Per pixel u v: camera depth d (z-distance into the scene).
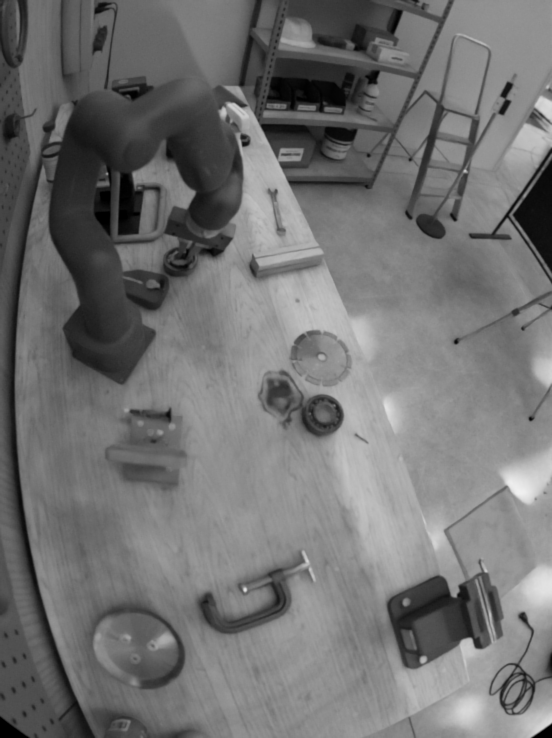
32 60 0.743
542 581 1.524
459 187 2.496
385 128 2.145
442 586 0.644
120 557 0.588
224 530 0.649
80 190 0.533
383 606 0.625
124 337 0.695
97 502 0.624
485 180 3.141
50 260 0.831
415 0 1.412
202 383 0.769
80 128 0.420
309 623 0.593
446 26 1.836
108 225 0.886
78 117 0.416
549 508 1.733
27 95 0.775
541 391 2.089
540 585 1.512
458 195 2.508
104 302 0.588
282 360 0.825
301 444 0.750
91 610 0.528
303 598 0.614
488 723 1.100
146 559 0.597
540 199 2.143
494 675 1.253
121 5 1.350
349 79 2.063
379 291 2.160
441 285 2.294
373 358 1.947
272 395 0.785
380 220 2.459
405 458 1.733
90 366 0.731
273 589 0.614
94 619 0.522
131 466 0.647
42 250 0.840
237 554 0.633
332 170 2.464
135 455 0.550
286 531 0.668
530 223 2.288
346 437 0.773
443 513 1.637
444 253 2.447
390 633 0.600
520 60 2.081
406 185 2.740
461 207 2.781
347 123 2.064
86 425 0.683
